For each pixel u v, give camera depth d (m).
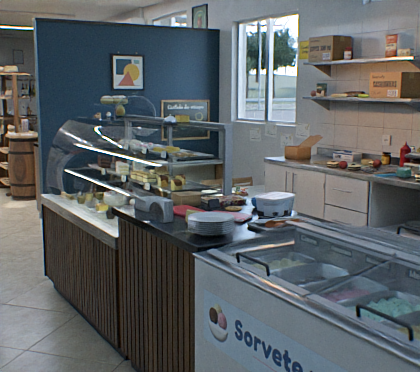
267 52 6.390
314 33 5.602
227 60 6.953
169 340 2.660
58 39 6.096
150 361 2.869
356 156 5.079
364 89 5.104
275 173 5.250
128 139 4.527
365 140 5.141
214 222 2.420
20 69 14.346
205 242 2.367
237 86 6.947
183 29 6.797
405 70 4.704
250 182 6.402
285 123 6.215
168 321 2.653
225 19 6.921
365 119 5.121
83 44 6.237
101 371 3.177
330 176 4.630
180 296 2.527
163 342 2.718
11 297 4.306
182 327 2.534
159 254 2.679
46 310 4.056
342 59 5.126
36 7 8.885
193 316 2.437
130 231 2.958
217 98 7.170
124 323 3.134
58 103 6.190
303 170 4.910
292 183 4.988
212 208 3.051
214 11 7.117
